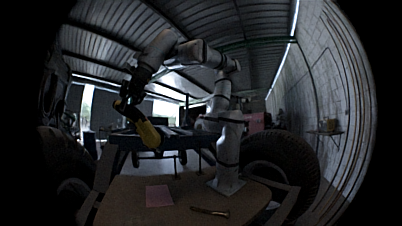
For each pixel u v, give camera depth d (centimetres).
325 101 94.8
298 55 164.2
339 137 51.4
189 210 27.4
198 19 162.2
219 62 44.5
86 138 117.8
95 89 281.1
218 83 60.7
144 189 35.8
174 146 74.4
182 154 226.4
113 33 119.4
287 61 251.5
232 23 170.8
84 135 114.4
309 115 163.1
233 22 168.5
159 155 211.6
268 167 73.0
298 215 22.8
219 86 59.0
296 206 28.8
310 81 141.3
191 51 28.9
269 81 505.4
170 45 32.1
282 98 390.5
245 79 498.0
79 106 196.1
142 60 26.5
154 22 145.4
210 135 92.1
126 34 145.4
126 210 17.1
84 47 86.9
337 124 60.1
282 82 358.7
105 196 17.4
